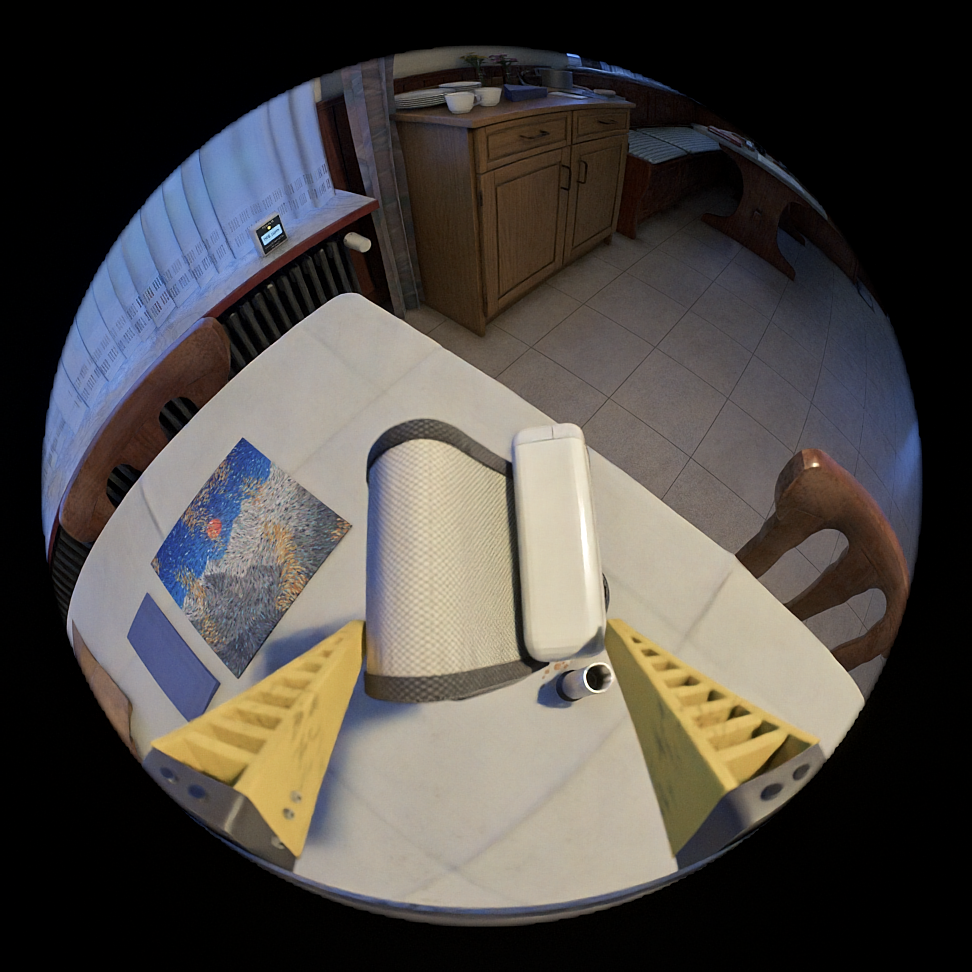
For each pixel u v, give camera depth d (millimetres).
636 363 1472
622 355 1489
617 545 425
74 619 385
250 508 456
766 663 357
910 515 1124
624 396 1410
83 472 449
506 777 334
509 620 130
